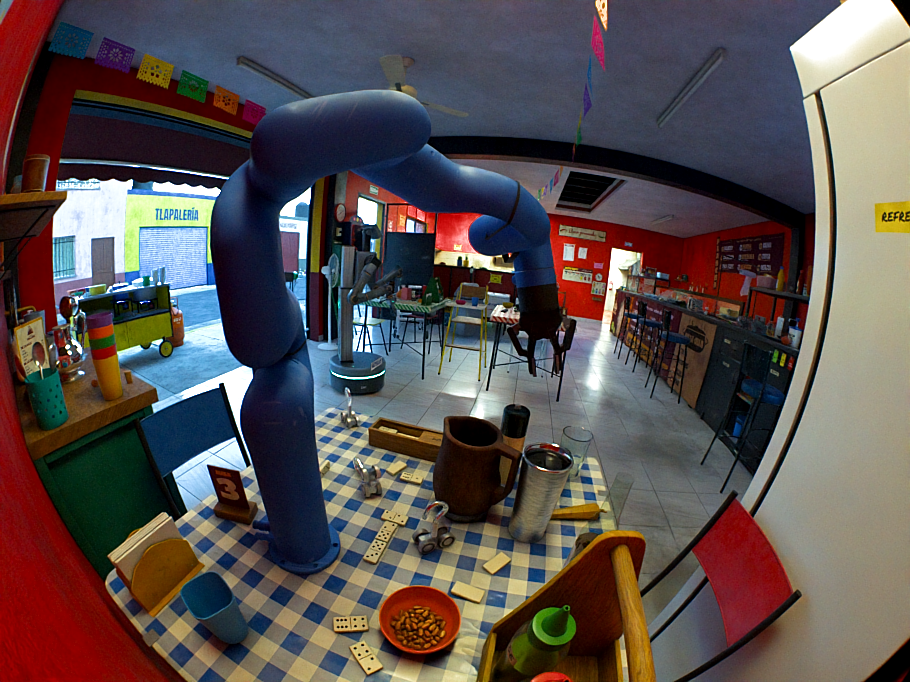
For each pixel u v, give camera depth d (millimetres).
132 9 462
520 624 271
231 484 459
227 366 3060
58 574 82
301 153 233
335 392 2772
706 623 389
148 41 794
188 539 386
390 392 2887
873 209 133
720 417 2196
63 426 376
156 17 634
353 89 2151
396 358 3846
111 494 495
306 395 372
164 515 312
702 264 5576
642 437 2274
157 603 245
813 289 327
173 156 2368
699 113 1501
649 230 6939
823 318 304
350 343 2752
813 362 328
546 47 1380
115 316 2469
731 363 2146
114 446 525
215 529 430
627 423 2519
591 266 7654
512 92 2081
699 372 2738
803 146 1042
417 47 1549
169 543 298
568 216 7504
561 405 2853
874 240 147
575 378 3611
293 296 406
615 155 2824
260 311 305
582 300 7936
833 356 269
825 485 232
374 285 3081
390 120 265
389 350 4081
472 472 514
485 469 517
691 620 447
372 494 607
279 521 376
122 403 548
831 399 263
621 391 3270
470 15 1176
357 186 4470
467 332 5115
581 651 268
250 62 1456
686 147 2141
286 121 216
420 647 292
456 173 391
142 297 2789
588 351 4917
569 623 207
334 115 236
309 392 391
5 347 360
